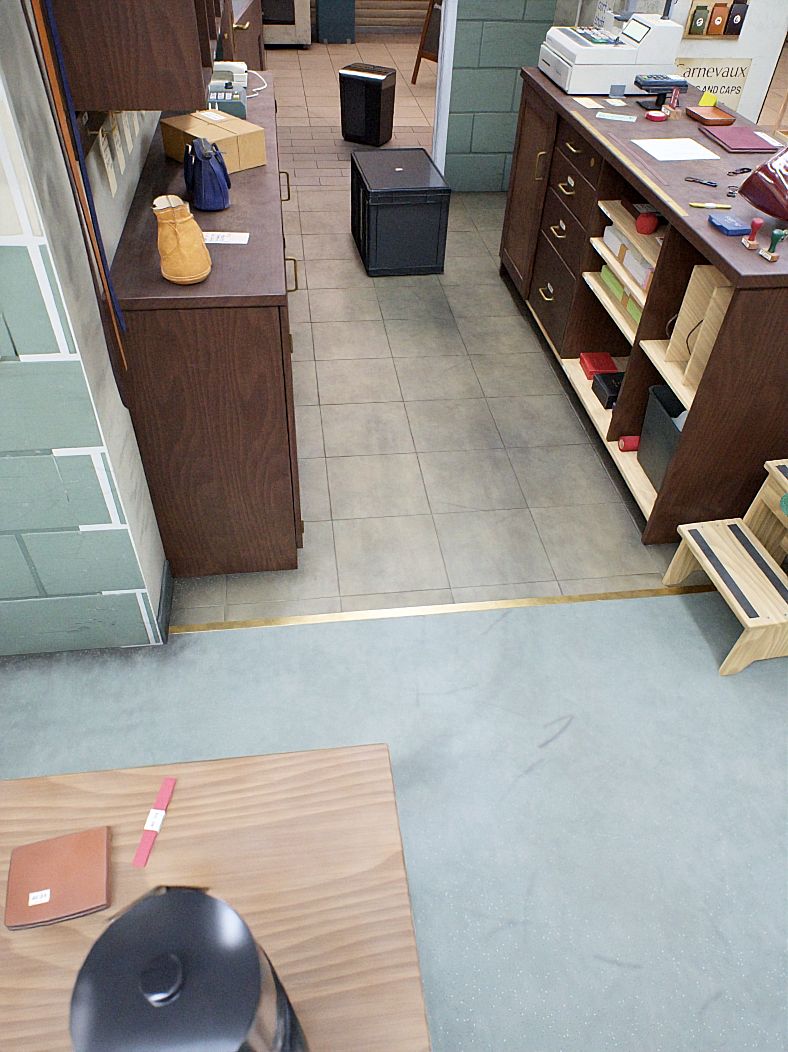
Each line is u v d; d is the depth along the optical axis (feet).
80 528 5.653
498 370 10.290
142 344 5.555
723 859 5.460
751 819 5.690
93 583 6.066
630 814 5.688
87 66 4.478
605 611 7.164
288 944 2.687
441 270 12.432
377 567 7.491
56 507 5.485
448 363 10.382
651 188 7.050
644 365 7.933
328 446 8.916
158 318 5.430
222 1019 1.491
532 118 10.293
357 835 2.985
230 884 2.832
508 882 5.292
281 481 6.630
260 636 6.812
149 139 7.693
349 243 13.233
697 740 6.173
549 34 9.952
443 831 5.545
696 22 12.360
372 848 2.949
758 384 6.554
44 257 4.232
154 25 4.381
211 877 2.849
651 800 5.776
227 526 6.920
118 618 6.395
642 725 6.260
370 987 2.597
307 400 9.609
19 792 3.070
